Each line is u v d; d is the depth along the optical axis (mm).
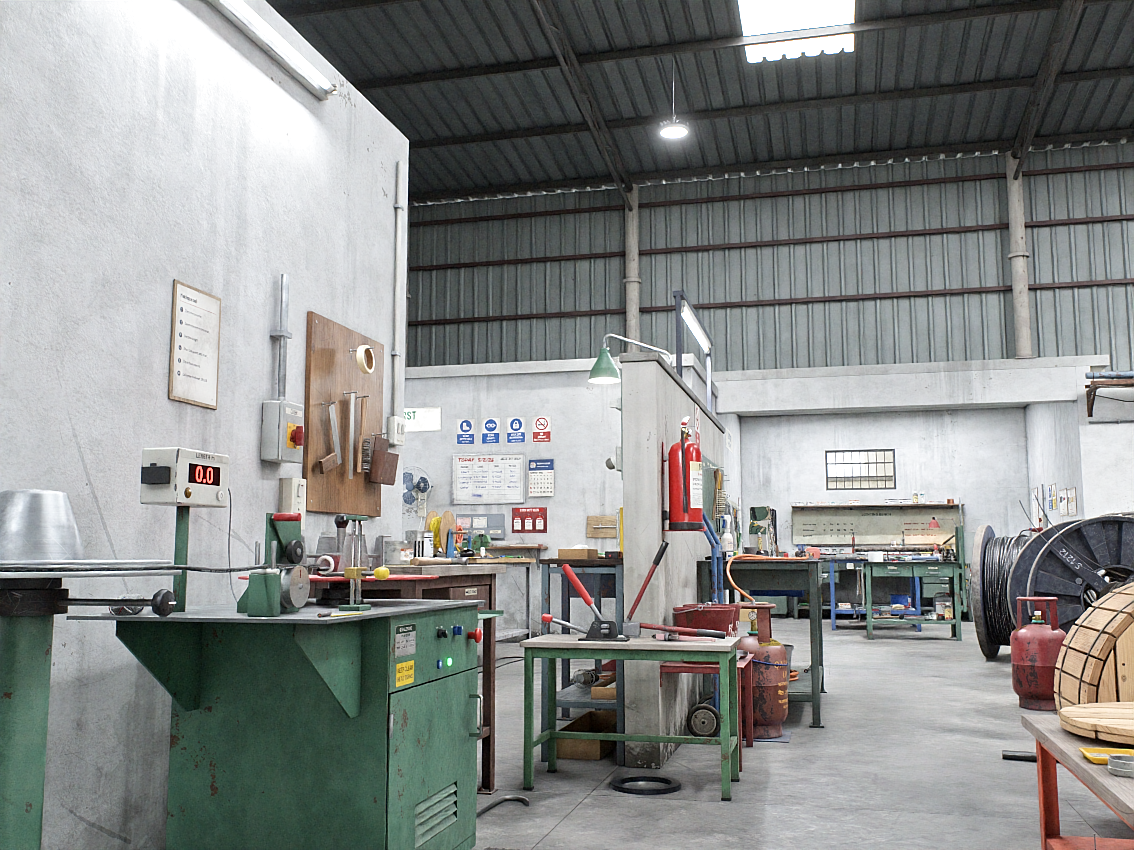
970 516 15163
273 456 3189
